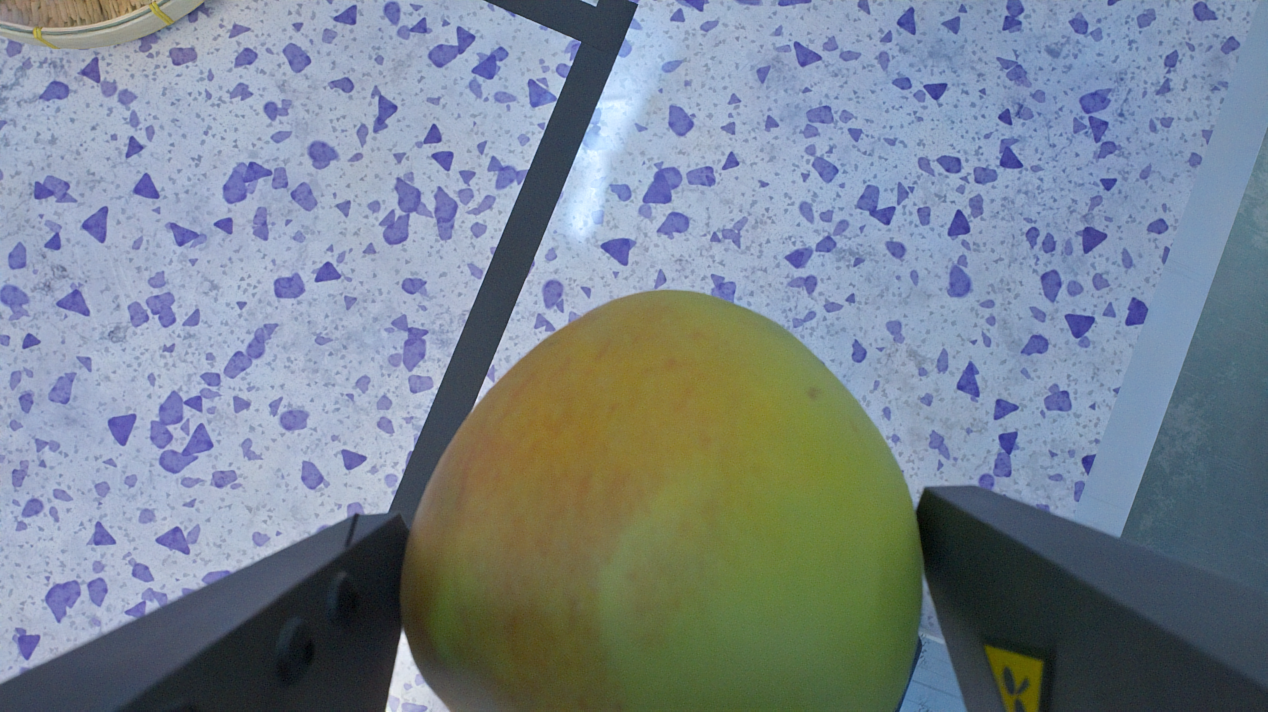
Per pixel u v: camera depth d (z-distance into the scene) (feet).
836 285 1.343
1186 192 1.364
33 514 1.298
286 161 1.320
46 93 1.310
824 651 0.250
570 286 1.330
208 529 1.306
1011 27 1.360
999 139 1.356
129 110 1.314
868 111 1.350
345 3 1.327
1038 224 1.355
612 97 1.338
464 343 1.323
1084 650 0.201
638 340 0.299
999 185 1.354
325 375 1.316
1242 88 1.380
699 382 0.279
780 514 0.253
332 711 0.258
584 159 1.335
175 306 1.311
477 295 1.325
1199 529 4.183
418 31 1.330
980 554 0.266
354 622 0.280
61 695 0.168
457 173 1.328
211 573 1.305
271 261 1.317
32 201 1.307
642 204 1.336
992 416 1.347
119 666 0.182
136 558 1.302
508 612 0.246
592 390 0.278
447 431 1.320
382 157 1.325
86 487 1.302
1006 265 1.352
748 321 0.324
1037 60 1.360
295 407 1.314
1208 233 1.374
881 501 0.284
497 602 0.248
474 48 1.332
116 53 1.315
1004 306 1.351
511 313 1.326
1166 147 1.364
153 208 1.312
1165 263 1.371
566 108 1.334
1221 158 1.377
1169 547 4.177
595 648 0.240
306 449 1.313
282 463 1.311
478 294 1.325
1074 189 1.358
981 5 1.359
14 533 1.297
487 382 1.324
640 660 0.240
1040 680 0.225
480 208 1.328
